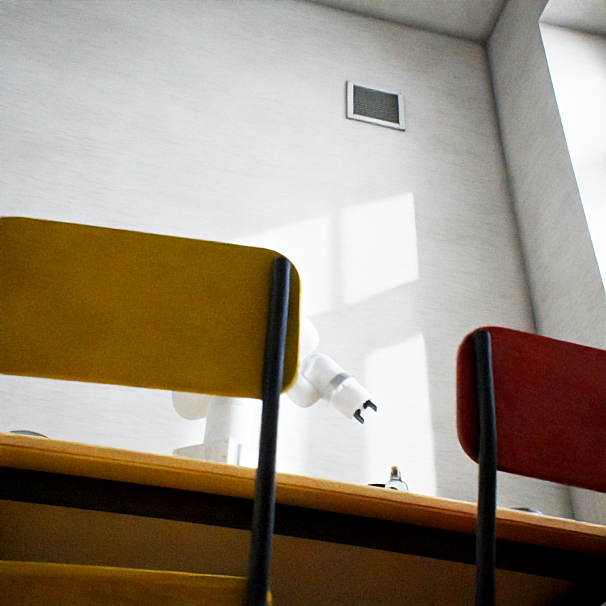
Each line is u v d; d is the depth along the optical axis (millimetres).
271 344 860
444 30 3555
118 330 866
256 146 2822
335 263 2566
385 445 2190
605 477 971
